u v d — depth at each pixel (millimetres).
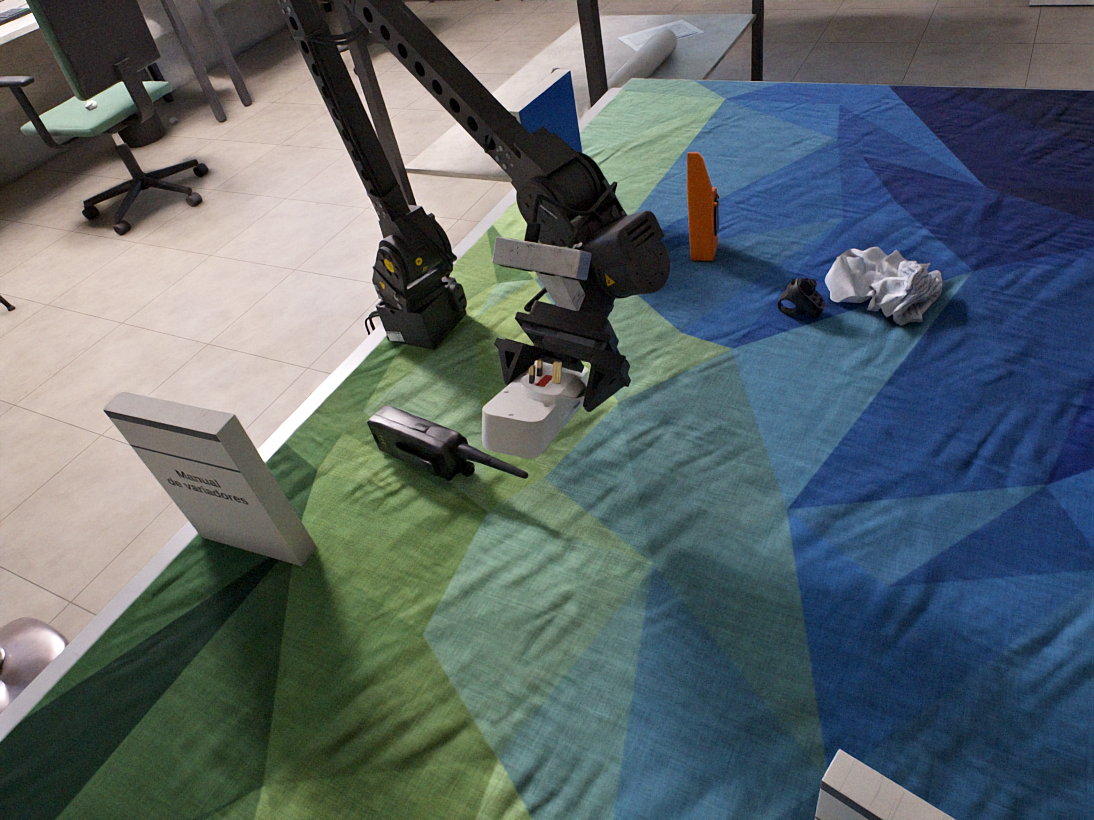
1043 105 1411
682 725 699
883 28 3641
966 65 3216
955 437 888
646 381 1041
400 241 1051
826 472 881
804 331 1063
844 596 766
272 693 789
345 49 4478
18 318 2942
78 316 2879
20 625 1578
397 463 1003
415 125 3691
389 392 1111
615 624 784
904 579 769
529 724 723
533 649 778
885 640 726
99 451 2278
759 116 1562
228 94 4476
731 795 650
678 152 1504
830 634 739
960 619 729
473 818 670
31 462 2291
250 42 5106
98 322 2823
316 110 4053
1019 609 727
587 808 661
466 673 771
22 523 2105
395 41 798
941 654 708
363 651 808
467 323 1203
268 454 1060
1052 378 929
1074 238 1117
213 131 4073
